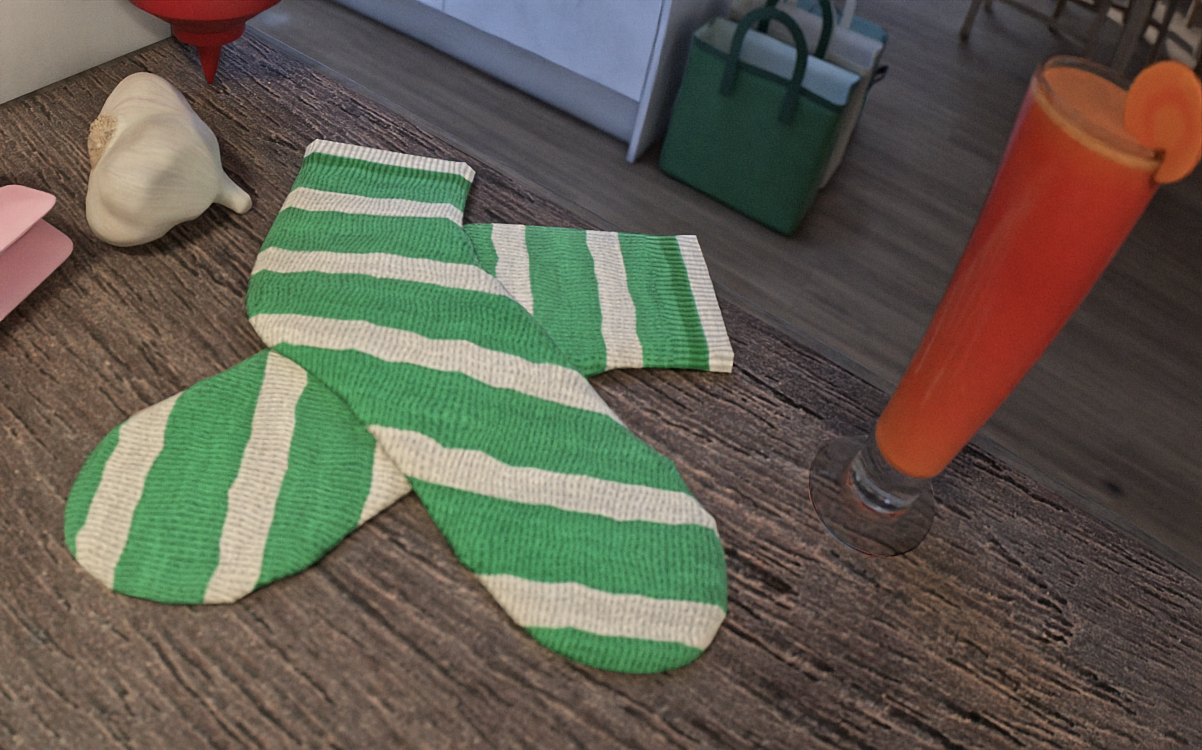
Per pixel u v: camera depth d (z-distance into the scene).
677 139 1.723
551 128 1.957
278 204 0.357
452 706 0.177
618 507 0.215
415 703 0.179
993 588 0.165
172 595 0.207
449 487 0.227
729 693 0.165
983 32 2.280
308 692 0.185
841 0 2.495
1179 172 0.108
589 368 0.265
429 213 0.327
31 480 0.245
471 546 0.212
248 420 0.255
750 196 1.616
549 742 0.165
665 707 0.166
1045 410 1.060
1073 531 0.170
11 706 0.181
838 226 1.576
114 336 0.297
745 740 0.152
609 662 0.178
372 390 0.252
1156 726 0.100
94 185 0.325
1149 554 0.149
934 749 0.131
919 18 2.375
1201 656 0.108
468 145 0.391
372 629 0.199
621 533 0.208
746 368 0.262
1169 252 1.292
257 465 0.240
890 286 1.405
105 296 0.314
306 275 0.306
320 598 0.209
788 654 0.170
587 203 1.718
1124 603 0.140
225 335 0.296
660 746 0.157
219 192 0.336
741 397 0.252
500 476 0.230
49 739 0.173
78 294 0.315
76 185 0.372
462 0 2.077
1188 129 0.106
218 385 0.268
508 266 0.308
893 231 1.539
